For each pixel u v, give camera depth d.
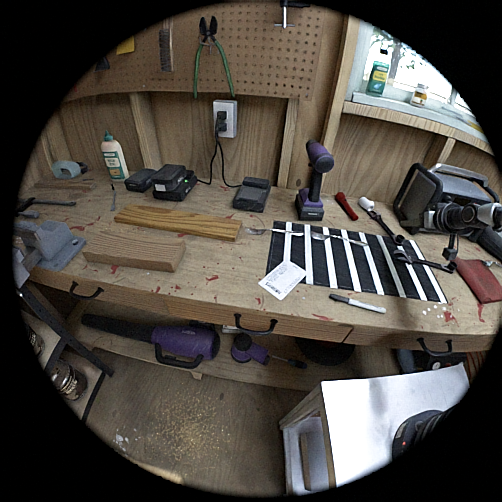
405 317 0.485
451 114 0.703
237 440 0.940
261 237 0.662
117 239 0.554
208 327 1.087
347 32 0.536
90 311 1.170
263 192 0.795
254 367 1.042
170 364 0.916
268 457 0.893
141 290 0.491
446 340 0.533
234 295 0.500
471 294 0.547
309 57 0.586
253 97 0.778
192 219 0.672
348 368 1.234
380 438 0.404
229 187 0.883
